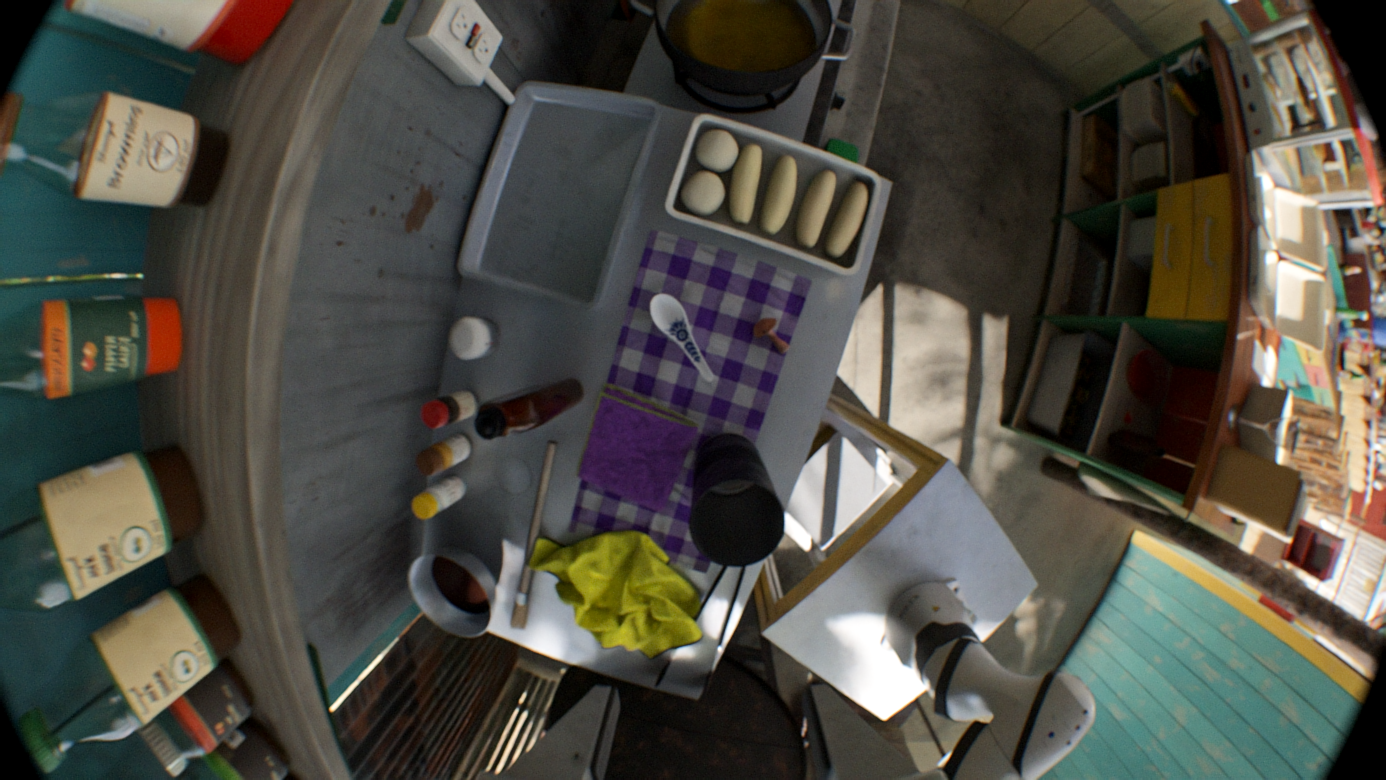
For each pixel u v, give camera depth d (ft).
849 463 4.087
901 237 4.434
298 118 0.351
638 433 1.966
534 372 2.003
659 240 1.864
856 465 4.086
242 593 0.504
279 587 0.520
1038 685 1.084
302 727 0.579
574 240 1.876
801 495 4.171
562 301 1.792
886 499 4.980
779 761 2.290
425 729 2.582
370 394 1.492
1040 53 3.522
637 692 2.676
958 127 4.101
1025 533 4.957
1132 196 2.661
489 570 2.219
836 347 1.901
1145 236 2.646
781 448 1.996
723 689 2.925
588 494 2.090
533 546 2.101
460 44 1.050
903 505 2.021
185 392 0.437
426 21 0.888
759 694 2.948
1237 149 1.052
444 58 1.057
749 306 1.892
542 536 2.127
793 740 2.506
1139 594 4.178
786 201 1.710
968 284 4.461
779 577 5.238
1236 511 1.315
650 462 1.986
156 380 0.444
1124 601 4.455
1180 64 1.464
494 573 2.220
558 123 1.777
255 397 0.436
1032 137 3.992
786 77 1.584
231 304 0.401
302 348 1.054
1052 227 4.204
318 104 0.367
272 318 0.438
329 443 1.293
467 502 2.151
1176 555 3.654
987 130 4.061
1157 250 2.324
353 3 0.318
